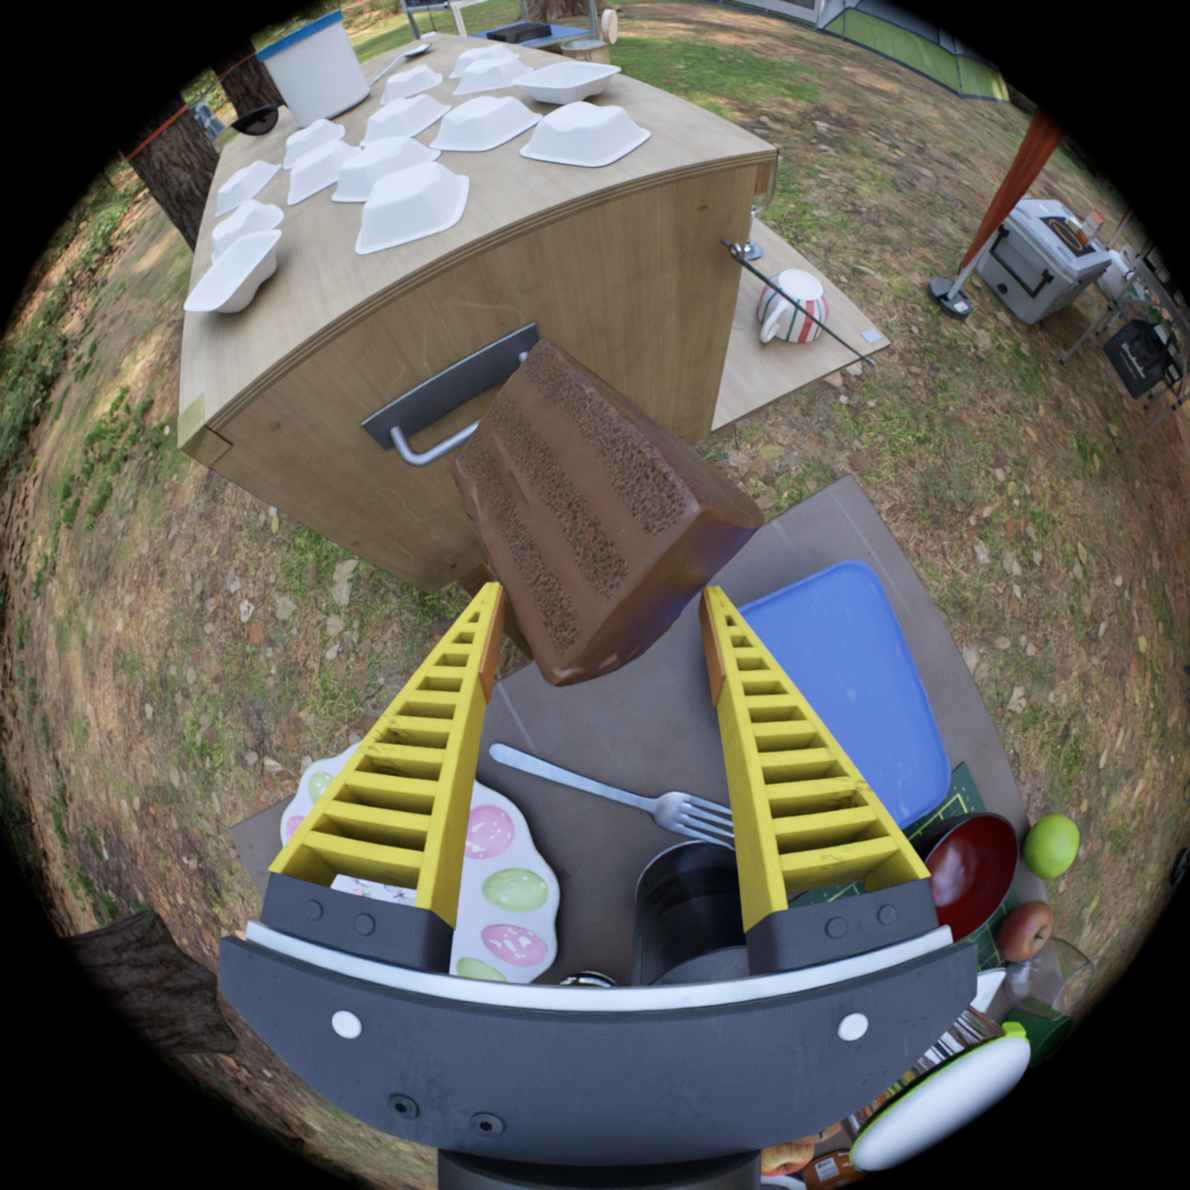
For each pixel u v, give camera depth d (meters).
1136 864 0.850
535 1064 0.052
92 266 2.783
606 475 0.135
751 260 0.679
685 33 2.422
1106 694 1.068
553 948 0.344
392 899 0.361
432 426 0.342
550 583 0.143
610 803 0.387
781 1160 0.208
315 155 0.247
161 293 2.039
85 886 1.148
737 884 0.270
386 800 0.099
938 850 0.334
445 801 0.095
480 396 0.342
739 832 0.103
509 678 0.417
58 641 1.492
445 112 0.271
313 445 0.286
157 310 1.982
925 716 0.310
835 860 0.083
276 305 0.225
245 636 1.370
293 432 0.265
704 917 0.223
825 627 0.331
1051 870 0.271
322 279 0.225
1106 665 1.092
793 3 2.391
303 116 0.292
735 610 0.145
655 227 0.267
